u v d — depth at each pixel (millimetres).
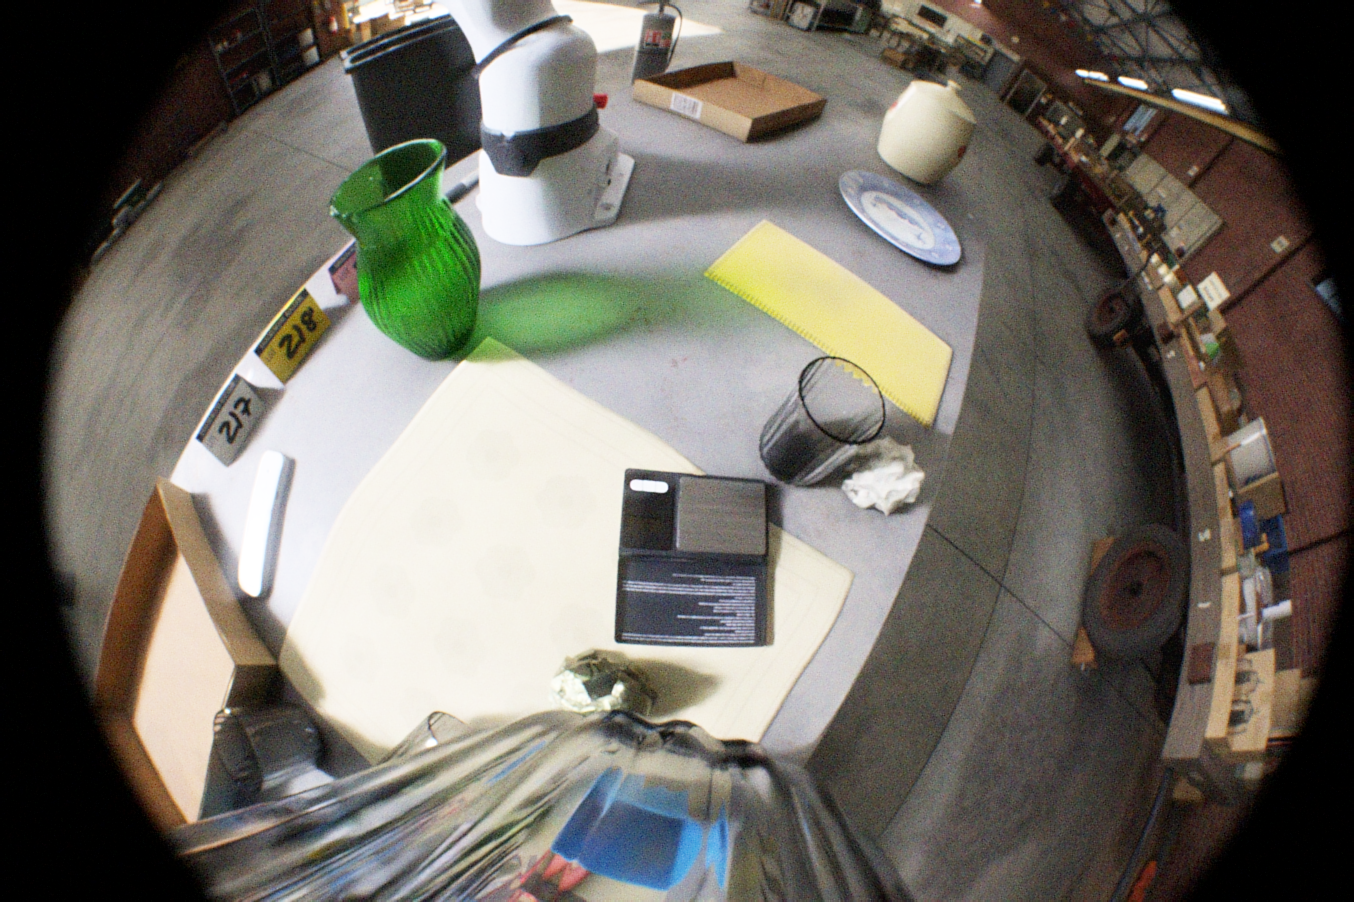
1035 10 4890
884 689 1019
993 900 690
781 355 405
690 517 321
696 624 305
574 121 295
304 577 245
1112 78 4928
